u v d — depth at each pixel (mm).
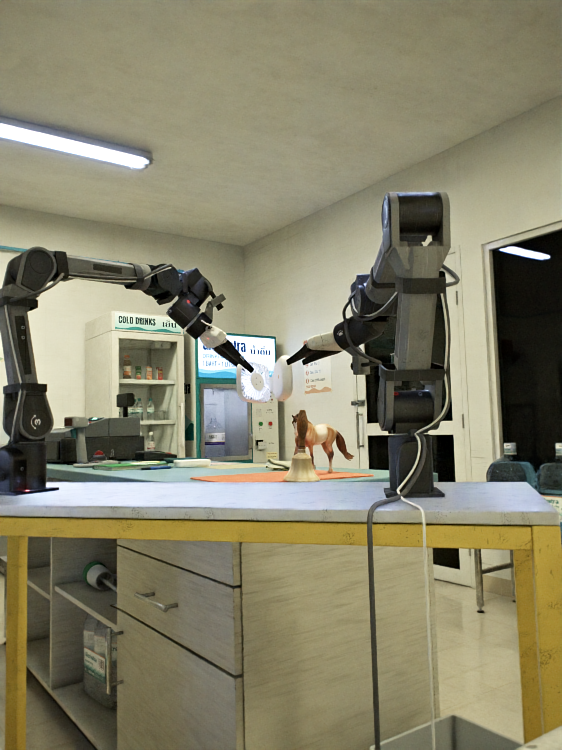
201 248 6043
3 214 5030
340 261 5086
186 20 2835
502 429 3872
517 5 2790
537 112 3676
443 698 2366
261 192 4907
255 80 3335
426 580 711
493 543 722
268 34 2950
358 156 4300
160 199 5000
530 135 3709
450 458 4131
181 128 3841
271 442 5504
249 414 5385
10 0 2676
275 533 796
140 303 5635
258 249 6092
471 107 3676
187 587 1405
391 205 858
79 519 878
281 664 1290
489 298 3933
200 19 2831
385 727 1434
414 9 2800
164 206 5157
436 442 4231
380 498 877
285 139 4021
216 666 1300
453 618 3345
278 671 1284
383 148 4187
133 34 2925
